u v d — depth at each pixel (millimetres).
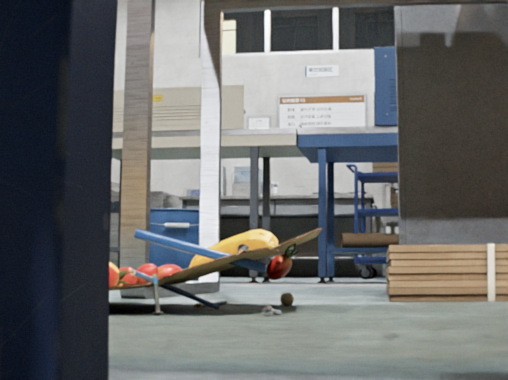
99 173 258
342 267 8449
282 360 496
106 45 265
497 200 2244
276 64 8806
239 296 1811
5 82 235
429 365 462
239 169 8506
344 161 4758
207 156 2216
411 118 2310
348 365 468
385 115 4156
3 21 238
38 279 227
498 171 2252
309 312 1099
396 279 1486
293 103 8713
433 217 2269
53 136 231
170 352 539
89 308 247
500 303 1348
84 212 245
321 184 4209
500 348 556
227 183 8750
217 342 621
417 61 2324
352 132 4197
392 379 404
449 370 437
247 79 8841
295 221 8584
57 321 225
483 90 2284
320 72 8712
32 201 230
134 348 562
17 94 234
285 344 608
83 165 245
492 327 770
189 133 4320
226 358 505
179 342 617
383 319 929
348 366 463
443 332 717
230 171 8759
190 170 8834
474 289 1457
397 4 2190
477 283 1457
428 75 2315
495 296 1454
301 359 502
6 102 234
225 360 494
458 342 612
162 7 9101
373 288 2738
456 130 2284
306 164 8631
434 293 1467
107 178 266
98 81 258
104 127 263
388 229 8413
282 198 7895
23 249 228
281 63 8798
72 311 234
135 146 1570
